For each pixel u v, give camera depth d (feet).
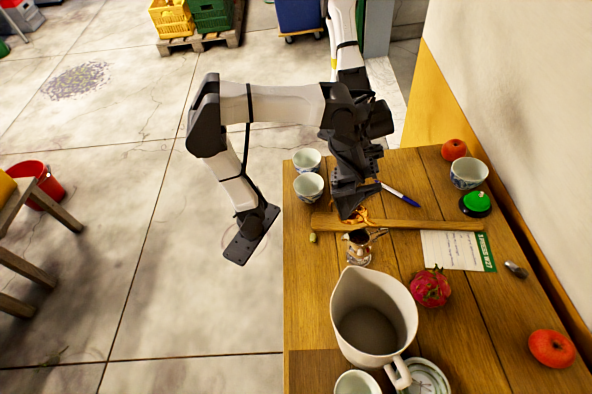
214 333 5.206
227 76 9.854
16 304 5.565
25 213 7.417
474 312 2.311
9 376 5.268
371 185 2.170
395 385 1.916
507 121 2.790
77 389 4.999
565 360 1.948
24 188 5.671
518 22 2.571
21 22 13.370
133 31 12.637
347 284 2.158
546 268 2.477
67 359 5.292
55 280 6.166
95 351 5.304
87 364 5.203
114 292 5.900
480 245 2.601
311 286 2.581
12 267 5.461
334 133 2.097
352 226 2.824
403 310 2.047
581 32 2.024
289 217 3.017
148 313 5.566
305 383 2.181
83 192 7.592
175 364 5.007
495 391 2.030
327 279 2.598
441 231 2.719
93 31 13.073
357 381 2.099
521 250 2.541
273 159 7.431
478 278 2.452
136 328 5.436
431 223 2.737
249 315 5.303
